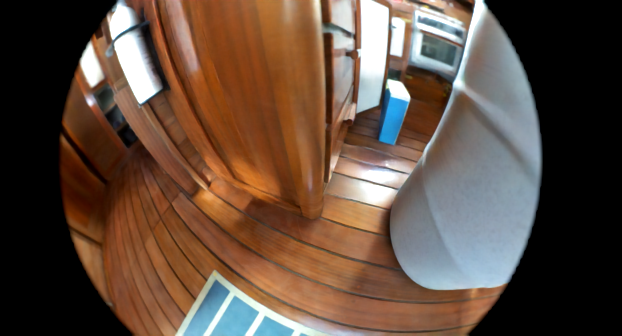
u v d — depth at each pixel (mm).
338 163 644
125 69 119
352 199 513
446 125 180
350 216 465
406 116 894
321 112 194
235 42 135
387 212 448
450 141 161
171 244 398
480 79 69
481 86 70
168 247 385
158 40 143
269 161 312
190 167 496
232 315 235
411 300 206
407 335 119
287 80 152
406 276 271
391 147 678
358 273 323
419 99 1104
